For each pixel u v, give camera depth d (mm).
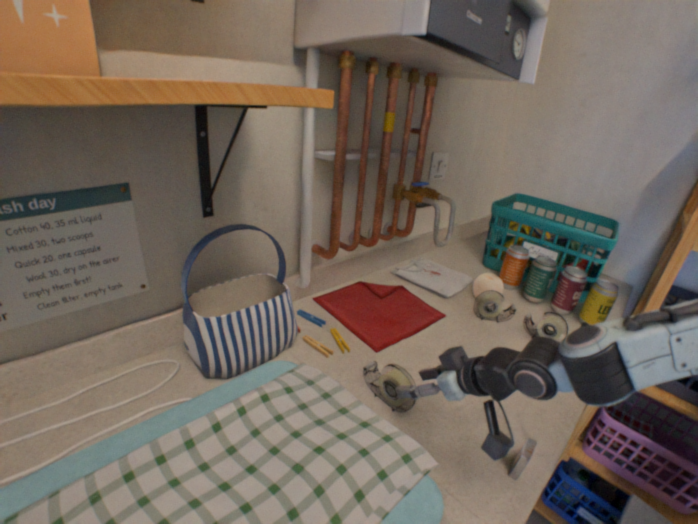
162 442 327
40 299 424
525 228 982
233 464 327
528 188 1245
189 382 528
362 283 863
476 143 1102
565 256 890
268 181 630
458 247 1191
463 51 474
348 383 567
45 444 385
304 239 690
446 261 1069
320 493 310
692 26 761
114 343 517
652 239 969
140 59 402
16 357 427
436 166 976
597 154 1029
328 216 773
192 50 443
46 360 446
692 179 851
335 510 295
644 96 883
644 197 958
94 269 466
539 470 429
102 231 456
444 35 391
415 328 719
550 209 1120
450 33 397
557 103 1075
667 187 903
